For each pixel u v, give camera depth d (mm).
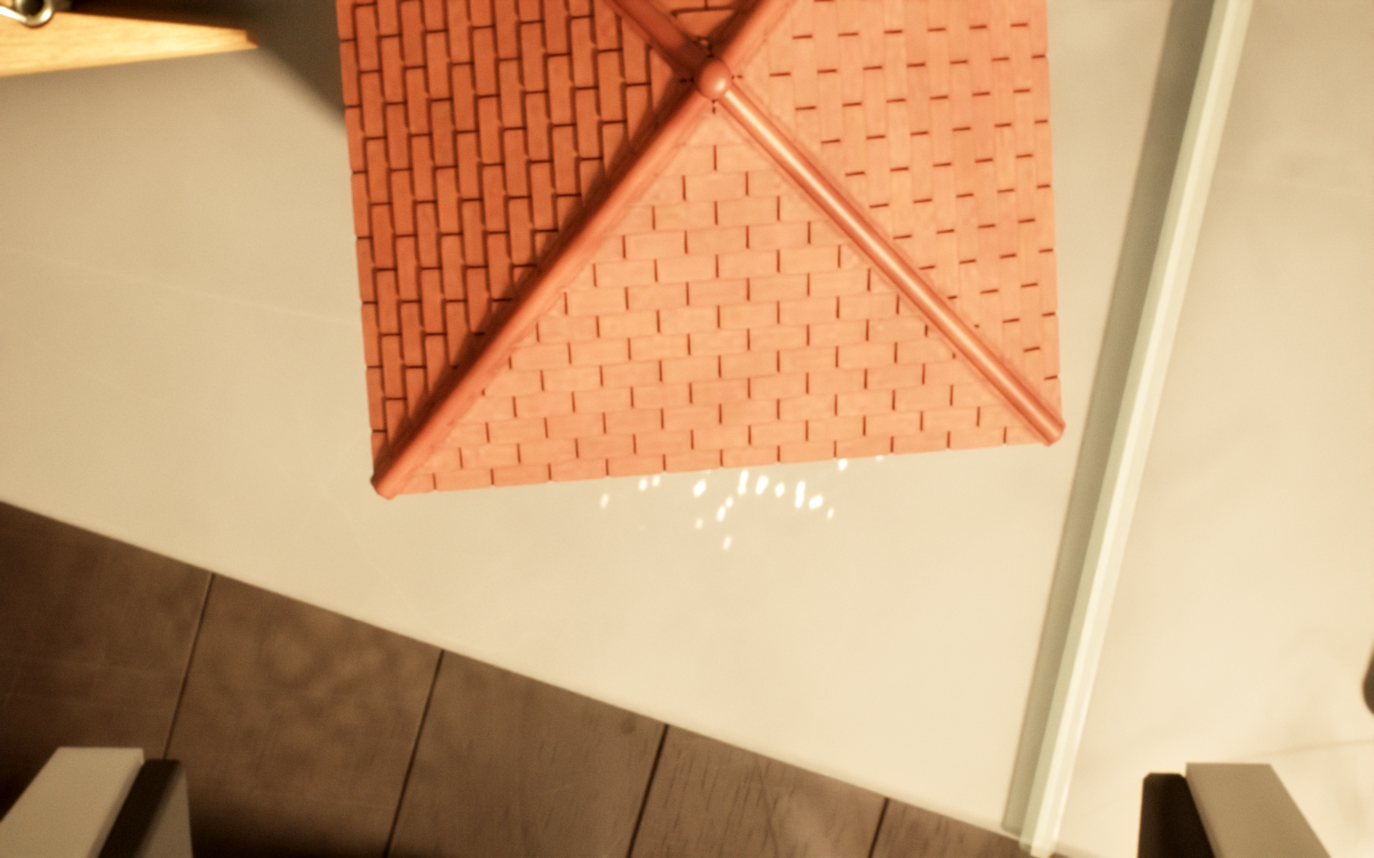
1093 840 359
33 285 339
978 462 350
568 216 218
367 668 1264
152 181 338
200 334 342
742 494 349
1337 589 356
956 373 232
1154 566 354
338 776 1271
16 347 340
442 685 1268
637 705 353
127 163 338
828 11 216
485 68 221
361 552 347
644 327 225
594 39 214
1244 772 97
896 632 353
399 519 347
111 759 97
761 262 221
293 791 1271
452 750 1273
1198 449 352
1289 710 358
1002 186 232
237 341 342
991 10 229
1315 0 344
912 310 227
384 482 234
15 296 339
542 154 219
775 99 212
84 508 344
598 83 214
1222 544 354
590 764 1278
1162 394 351
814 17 215
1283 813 93
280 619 1258
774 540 350
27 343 340
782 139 212
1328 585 356
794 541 350
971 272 230
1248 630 356
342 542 347
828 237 220
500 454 234
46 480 343
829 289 224
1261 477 353
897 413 235
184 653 1257
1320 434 353
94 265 339
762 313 225
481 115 222
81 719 1259
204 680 1260
